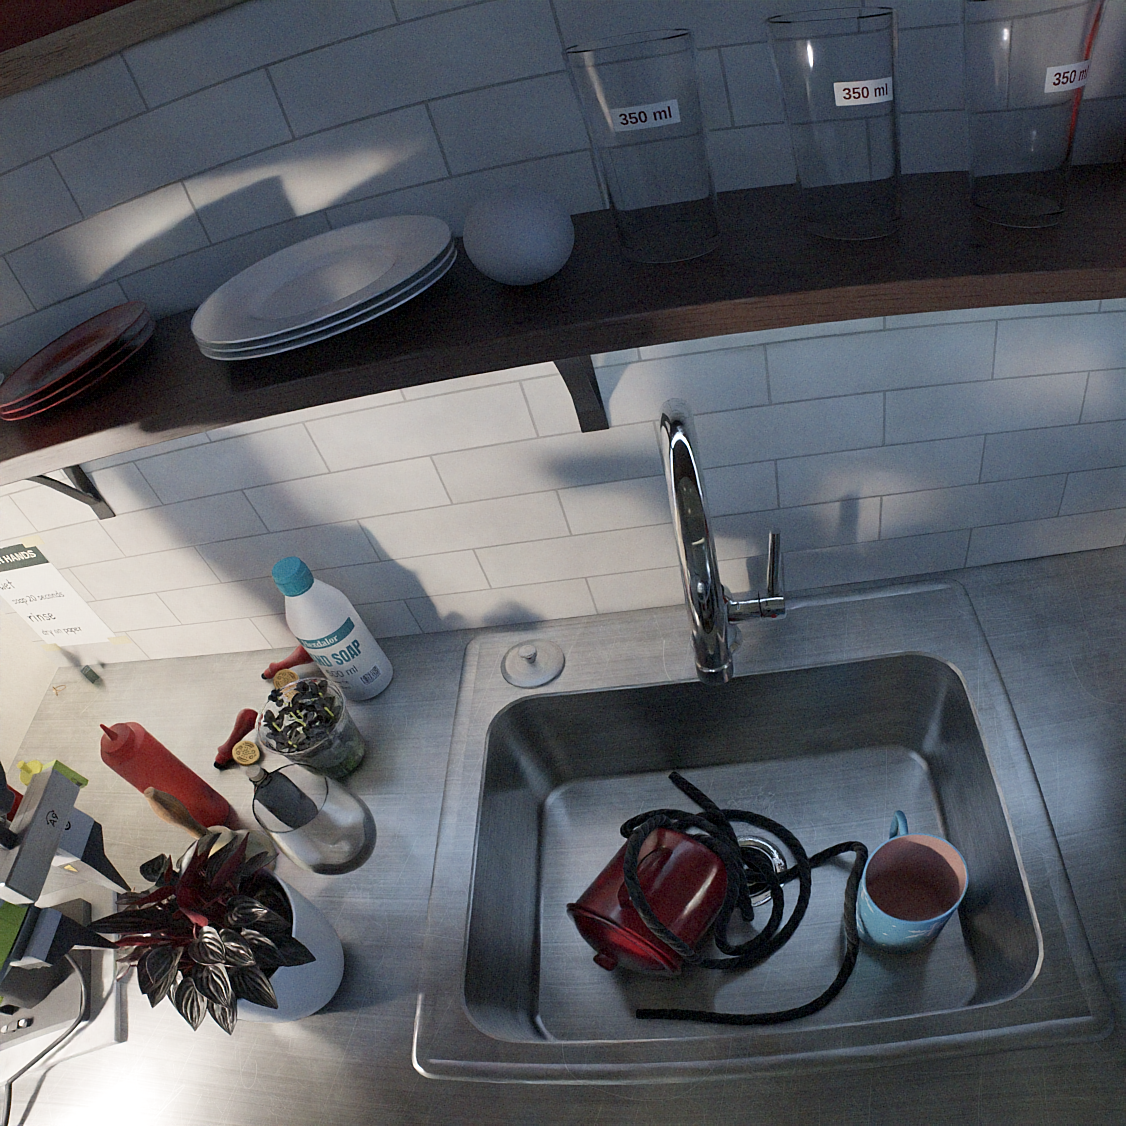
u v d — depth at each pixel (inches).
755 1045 19.84
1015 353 23.94
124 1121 20.85
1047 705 25.98
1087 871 21.03
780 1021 25.34
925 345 24.05
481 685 32.81
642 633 33.07
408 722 32.23
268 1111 20.54
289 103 18.71
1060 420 25.82
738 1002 26.58
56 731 36.07
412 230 19.75
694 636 19.67
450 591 33.69
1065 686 26.32
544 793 35.27
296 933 20.80
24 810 15.70
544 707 32.35
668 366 25.25
